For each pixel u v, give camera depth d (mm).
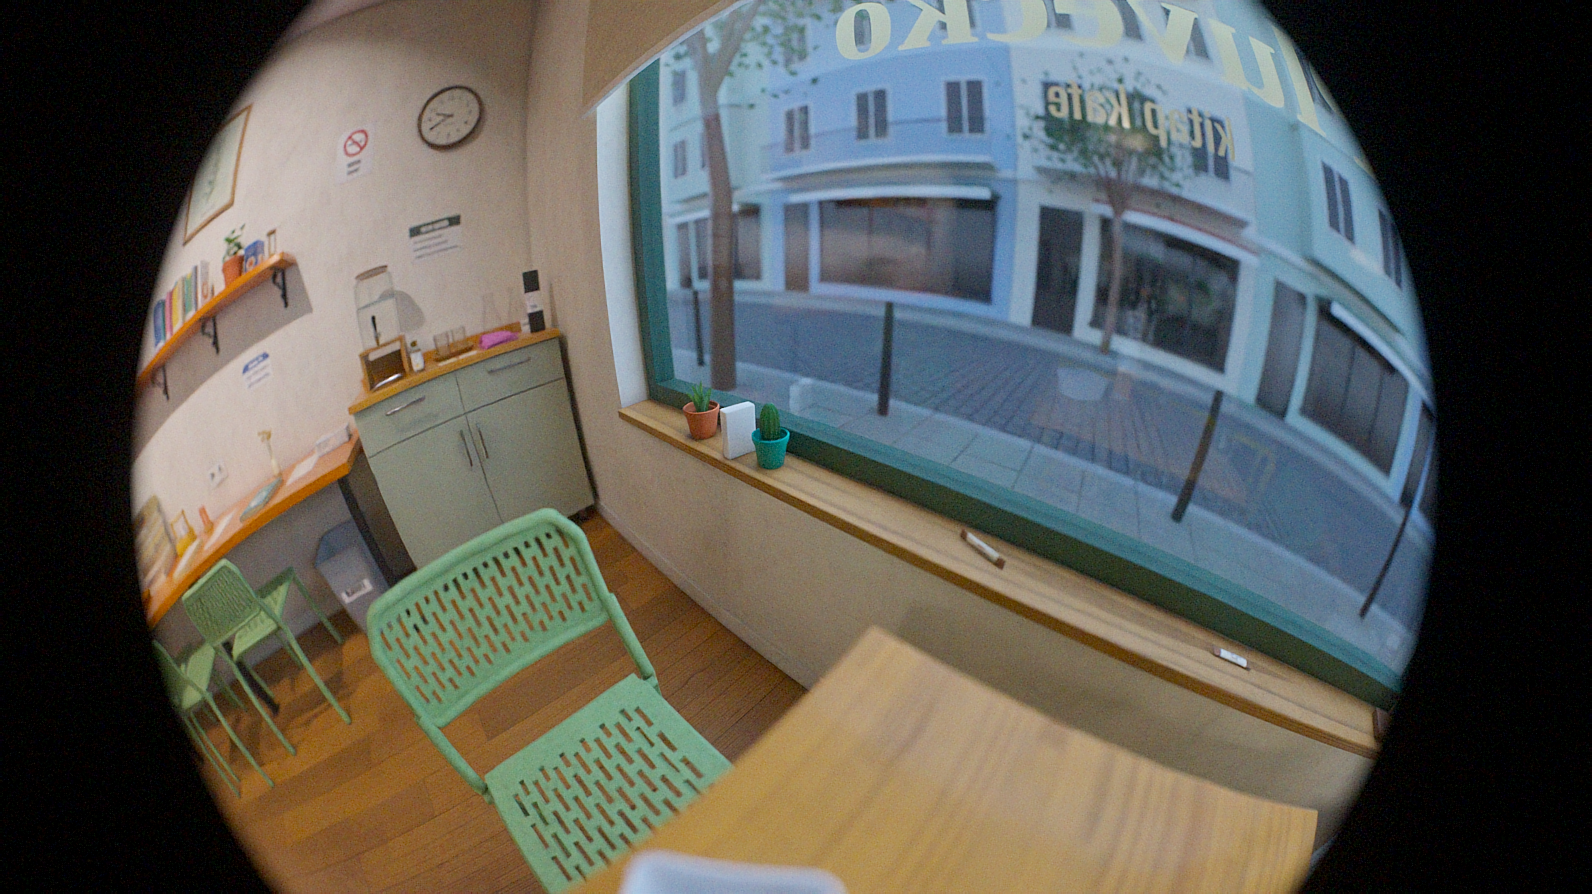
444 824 546
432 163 954
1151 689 405
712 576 1251
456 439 1204
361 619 966
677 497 1213
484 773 734
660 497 1304
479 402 1243
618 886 172
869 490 814
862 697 327
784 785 257
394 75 539
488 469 1341
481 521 1362
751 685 1113
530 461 1481
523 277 1276
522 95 1100
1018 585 559
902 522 718
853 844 212
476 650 485
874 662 359
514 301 1547
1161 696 391
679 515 1251
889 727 298
